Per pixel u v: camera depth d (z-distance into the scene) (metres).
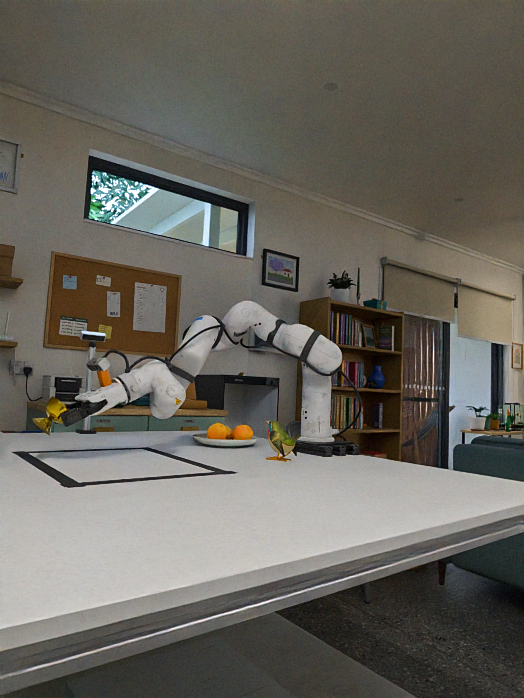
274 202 3.647
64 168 2.770
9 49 2.310
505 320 5.454
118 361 2.906
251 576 0.511
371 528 0.690
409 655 1.896
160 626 0.465
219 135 3.035
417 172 3.410
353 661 1.420
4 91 2.583
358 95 2.560
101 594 0.432
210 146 3.179
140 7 2.020
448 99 2.554
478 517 0.797
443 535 0.733
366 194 3.829
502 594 2.536
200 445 1.598
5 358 2.554
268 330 1.536
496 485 1.085
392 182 3.590
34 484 0.877
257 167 3.451
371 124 2.831
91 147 2.864
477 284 5.211
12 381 2.569
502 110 2.625
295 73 2.405
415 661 1.854
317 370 1.542
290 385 3.661
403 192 3.757
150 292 3.029
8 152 2.592
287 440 1.315
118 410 2.286
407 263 4.532
